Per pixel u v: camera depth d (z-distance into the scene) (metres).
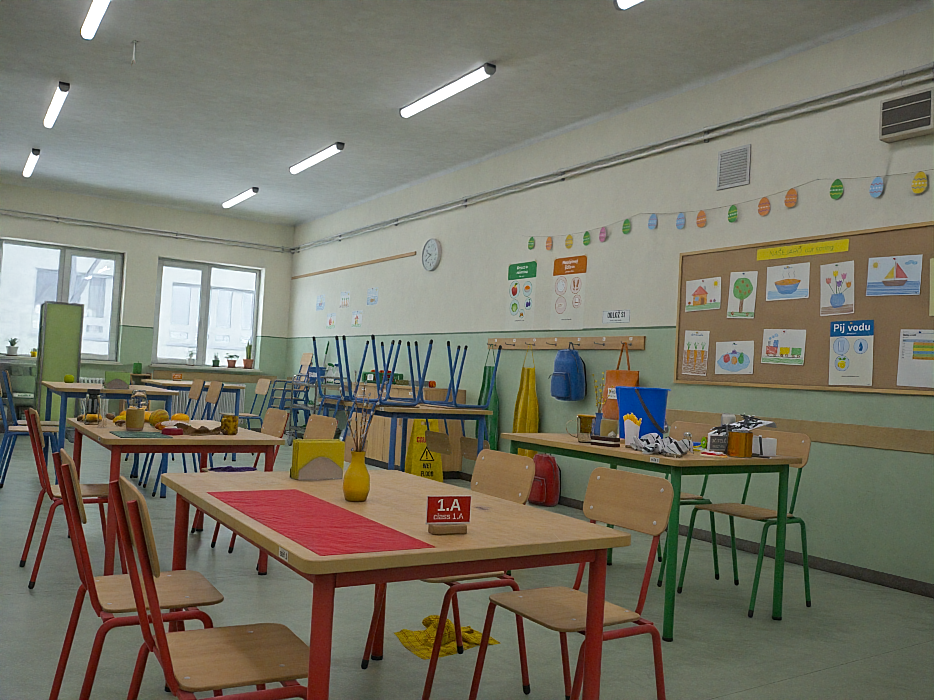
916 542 4.112
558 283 6.697
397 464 7.900
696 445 3.825
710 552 4.895
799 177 4.832
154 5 4.823
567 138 6.721
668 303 5.660
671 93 5.750
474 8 4.650
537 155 7.057
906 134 4.201
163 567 3.806
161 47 5.474
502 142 7.275
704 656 2.967
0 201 9.934
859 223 4.489
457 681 2.594
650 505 2.218
